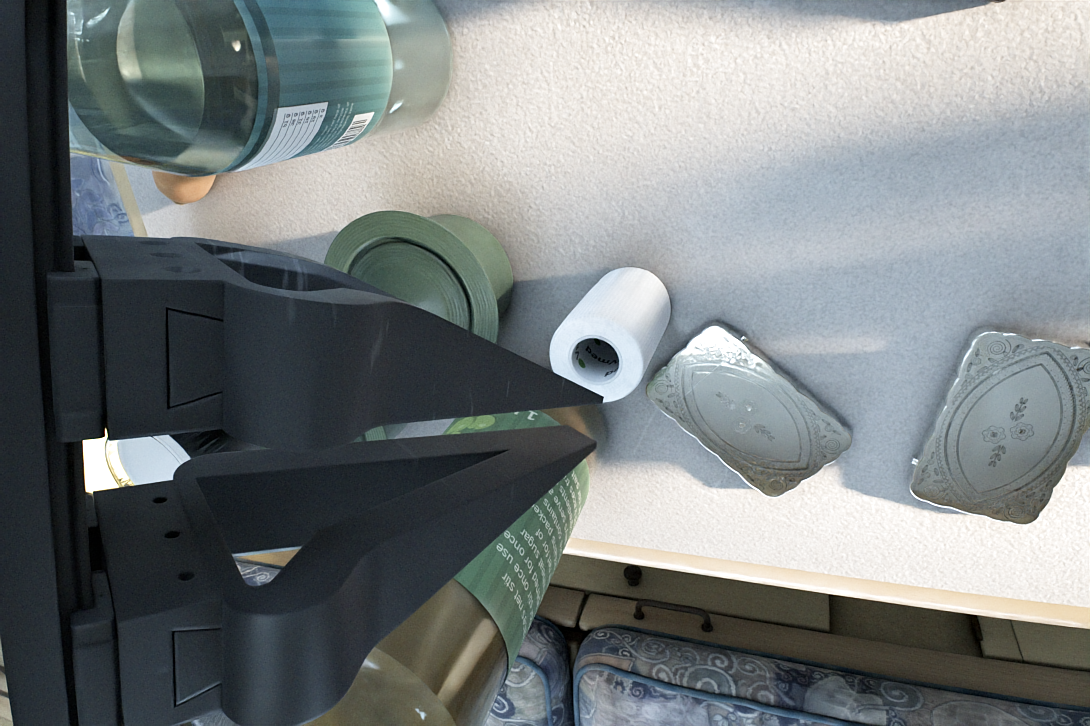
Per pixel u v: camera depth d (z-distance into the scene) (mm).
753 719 800
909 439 339
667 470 397
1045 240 283
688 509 404
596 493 423
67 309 71
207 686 92
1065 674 787
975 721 732
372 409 93
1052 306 292
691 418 368
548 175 347
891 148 289
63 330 71
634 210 339
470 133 352
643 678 848
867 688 786
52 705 82
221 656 92
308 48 234
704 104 307
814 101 291
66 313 71
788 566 396
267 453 129
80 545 81
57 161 70
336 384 82
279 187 408
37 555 76
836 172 300
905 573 372
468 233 347
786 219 316
